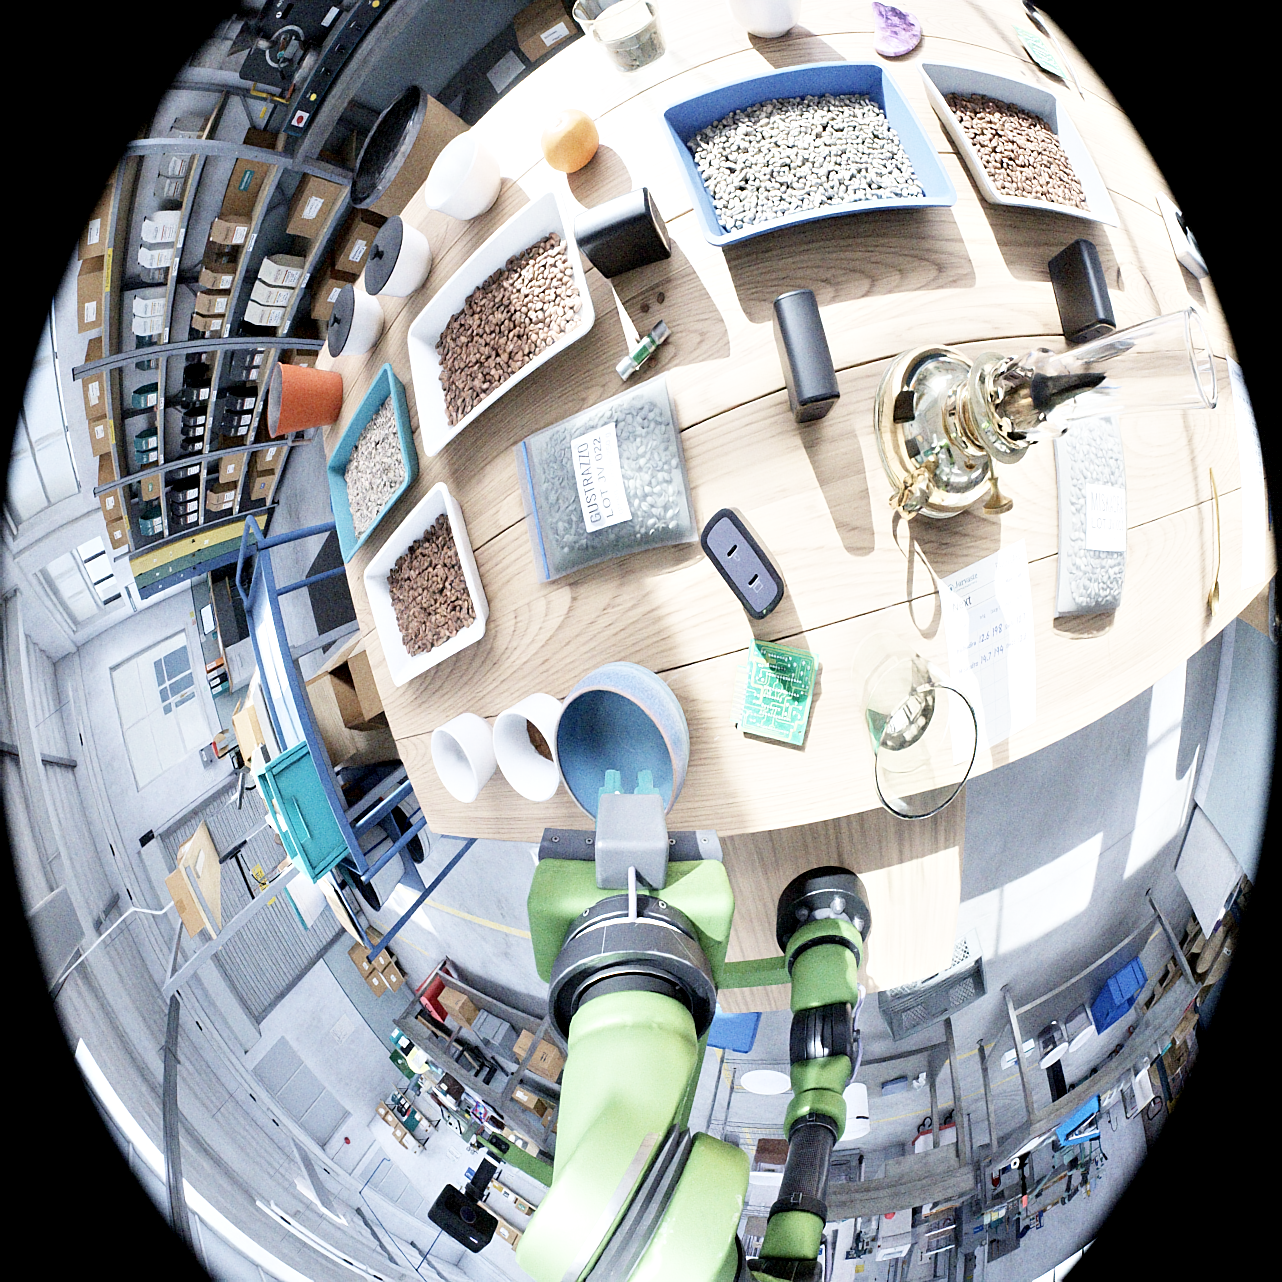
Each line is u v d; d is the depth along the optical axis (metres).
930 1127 1.543
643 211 0.190
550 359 0.310
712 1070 2.049
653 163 0.220
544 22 0.457
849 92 0.123
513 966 2.528
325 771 0.776
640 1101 0.072
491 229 0.287
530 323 0.296
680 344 0.269
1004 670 0.224
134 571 1.011
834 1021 0.335
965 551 0.222
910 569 0.247
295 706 0.720
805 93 0.139
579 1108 0.073
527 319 0.293
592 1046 0.090
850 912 0.471
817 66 0.111
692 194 0.197
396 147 0.513
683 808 0.383
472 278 0.291
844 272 0.202
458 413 0.358
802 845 0.524
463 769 0.457
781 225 0.185
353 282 1.273
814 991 0.397
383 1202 2.247
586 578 0.356
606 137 0.221
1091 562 0.141
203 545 1.801
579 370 0.304
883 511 0.245
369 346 0.364
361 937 1.239
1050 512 0.173
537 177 0.254
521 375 0.288
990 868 1.023
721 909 0.143
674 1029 0.098
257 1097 1.209
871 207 0.152
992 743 0.241
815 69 0.114
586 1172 0.050
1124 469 0.108
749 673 0.313
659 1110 0.070
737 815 0.362
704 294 0.249
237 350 0.948
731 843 0.569
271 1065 2.061
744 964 0.538
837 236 0.193
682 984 0.117
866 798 0.306
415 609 0.444
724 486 0.289
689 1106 0.377
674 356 0.273
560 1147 0.066
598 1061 0.085
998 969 1.067
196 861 0.694
